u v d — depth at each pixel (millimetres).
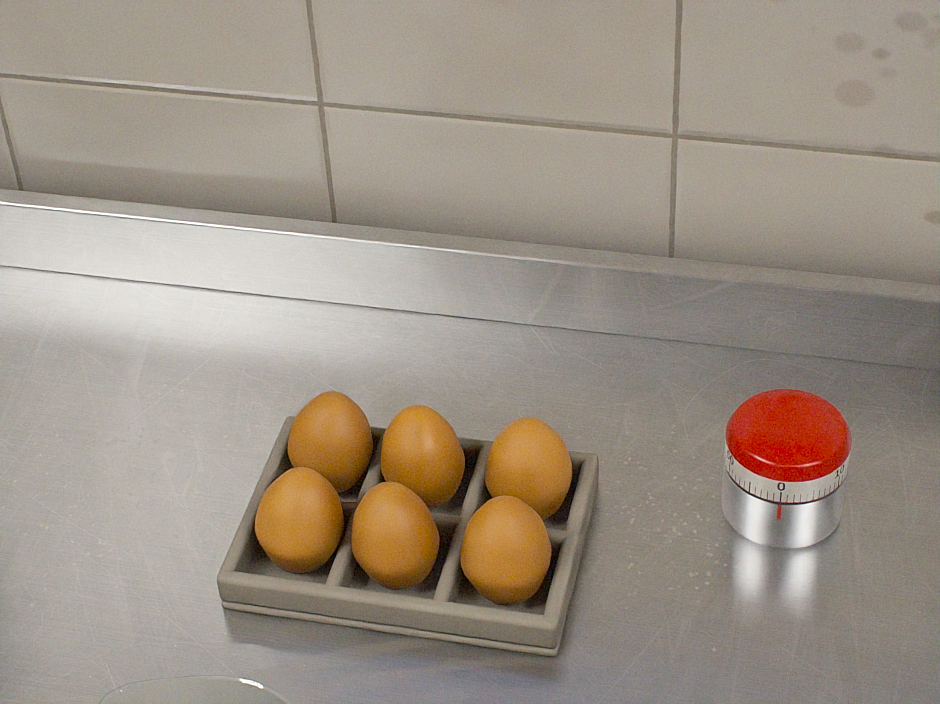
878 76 949
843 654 881
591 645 892
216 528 962
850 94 960
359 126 1045
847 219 1012
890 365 1033
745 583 917
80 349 1075
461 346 1062
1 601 931
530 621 875
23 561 951
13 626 918
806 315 1022
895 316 1009
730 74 968
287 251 1077
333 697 876
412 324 1079
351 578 918
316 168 1072
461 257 1050
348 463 943
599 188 1036
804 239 1027
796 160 994
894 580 914
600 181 1032
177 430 1020
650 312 1046
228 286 1106
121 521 969
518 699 870
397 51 1006
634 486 971
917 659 877
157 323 1090
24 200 1104
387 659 891
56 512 976
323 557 911
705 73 971
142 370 1059
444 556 932
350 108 1038
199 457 1003
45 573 944
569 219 1055
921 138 968
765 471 900
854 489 962
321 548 905
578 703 866
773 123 982
